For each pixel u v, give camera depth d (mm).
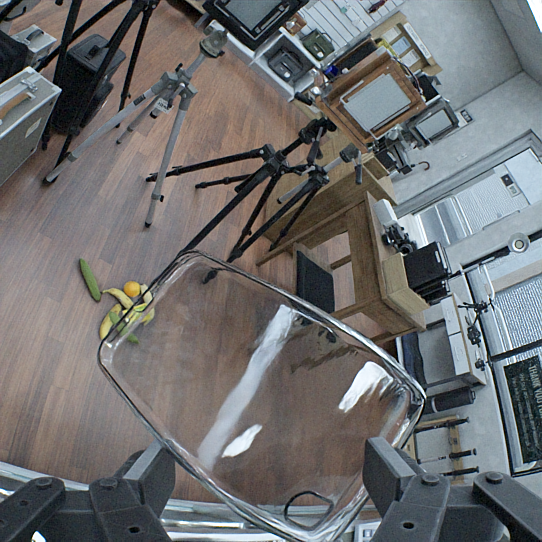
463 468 2065
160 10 2579
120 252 1423
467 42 3164
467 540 71
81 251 1284
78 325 1157
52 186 1283
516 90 3265
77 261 1254
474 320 2438
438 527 58
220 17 796
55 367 1029
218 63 2888
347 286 2786
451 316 2418
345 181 1843
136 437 1128
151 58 2171
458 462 2110
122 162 1625
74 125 1157
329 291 1901
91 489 76
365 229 1512
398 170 3996
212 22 2952
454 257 3069
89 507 73
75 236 1287
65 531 68
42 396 953
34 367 974
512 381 2245
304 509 1148
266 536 359
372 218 1487
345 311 1362
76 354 1106
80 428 999
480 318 2670
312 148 1092
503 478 75
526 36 2507
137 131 1788
